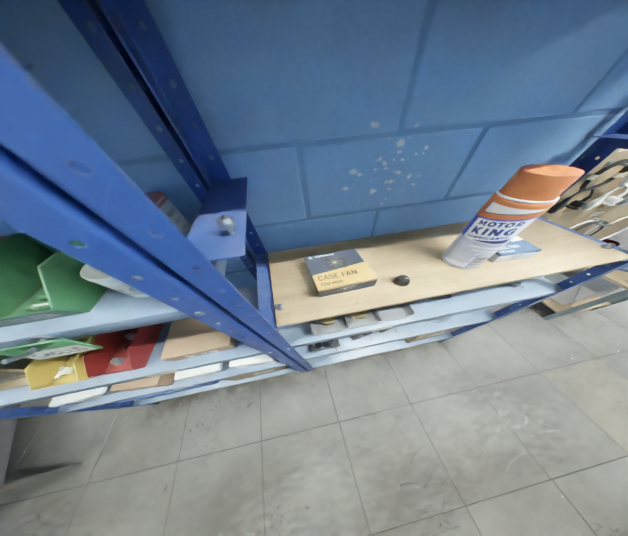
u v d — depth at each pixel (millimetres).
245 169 362
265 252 543
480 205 582
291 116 306
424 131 368
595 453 826
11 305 240
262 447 908
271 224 488
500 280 403
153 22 201
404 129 356
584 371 1058
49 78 230
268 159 355
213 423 989
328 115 315
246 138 320
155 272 163
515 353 1152
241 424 978
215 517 761
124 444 948
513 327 1275
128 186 102
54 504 814
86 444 957
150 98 234
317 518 744
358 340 781
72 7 186
